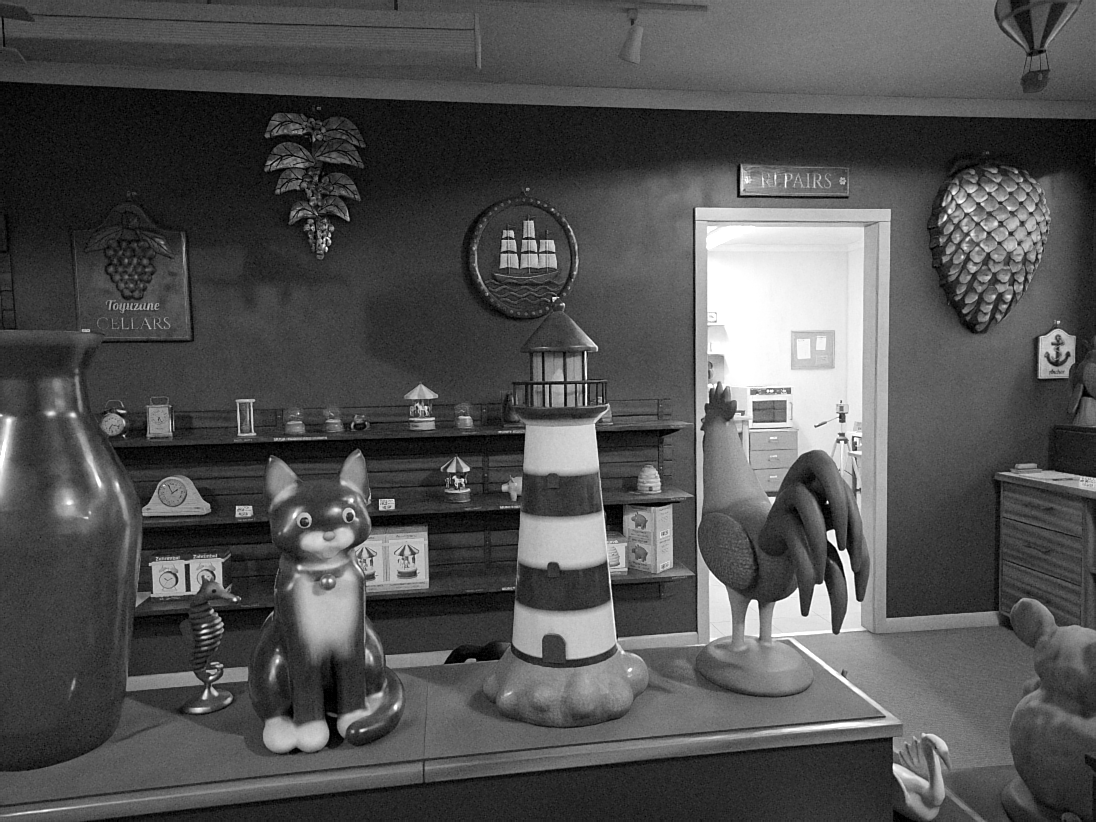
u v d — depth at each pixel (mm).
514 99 3270
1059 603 3385
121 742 1244
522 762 1169
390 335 3260
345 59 2039
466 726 1266
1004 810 1601
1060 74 3278
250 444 3197
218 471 3179
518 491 3146
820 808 1266
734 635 1453
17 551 1097
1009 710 2882
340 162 3161
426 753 1181
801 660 1429
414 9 2543
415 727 1267
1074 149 3703
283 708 1216
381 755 1178
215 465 3175
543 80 3183
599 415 1305
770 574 1336
